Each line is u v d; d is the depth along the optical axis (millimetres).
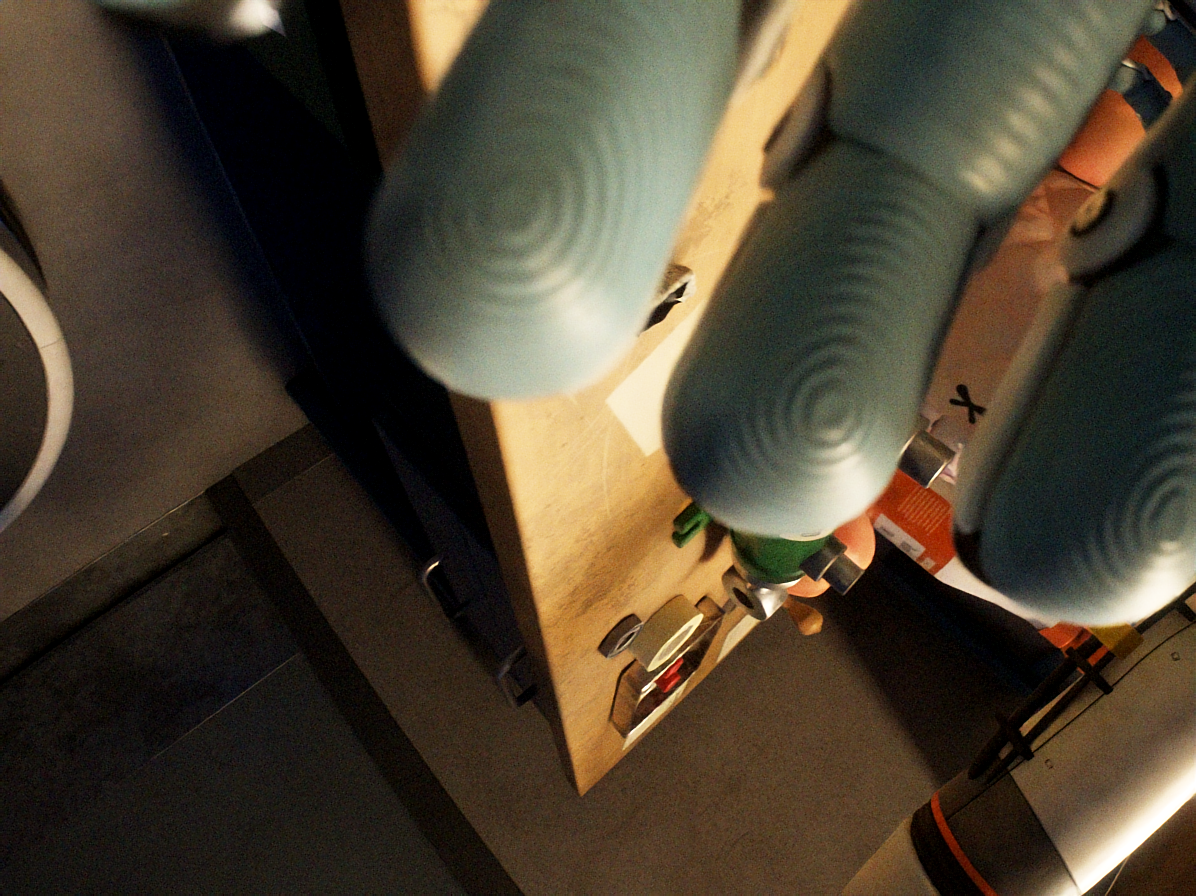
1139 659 261
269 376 1181
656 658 454
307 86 477
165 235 895
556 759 972
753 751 982
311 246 879
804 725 1004
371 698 1019
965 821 280
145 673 1144
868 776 959
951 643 1079
